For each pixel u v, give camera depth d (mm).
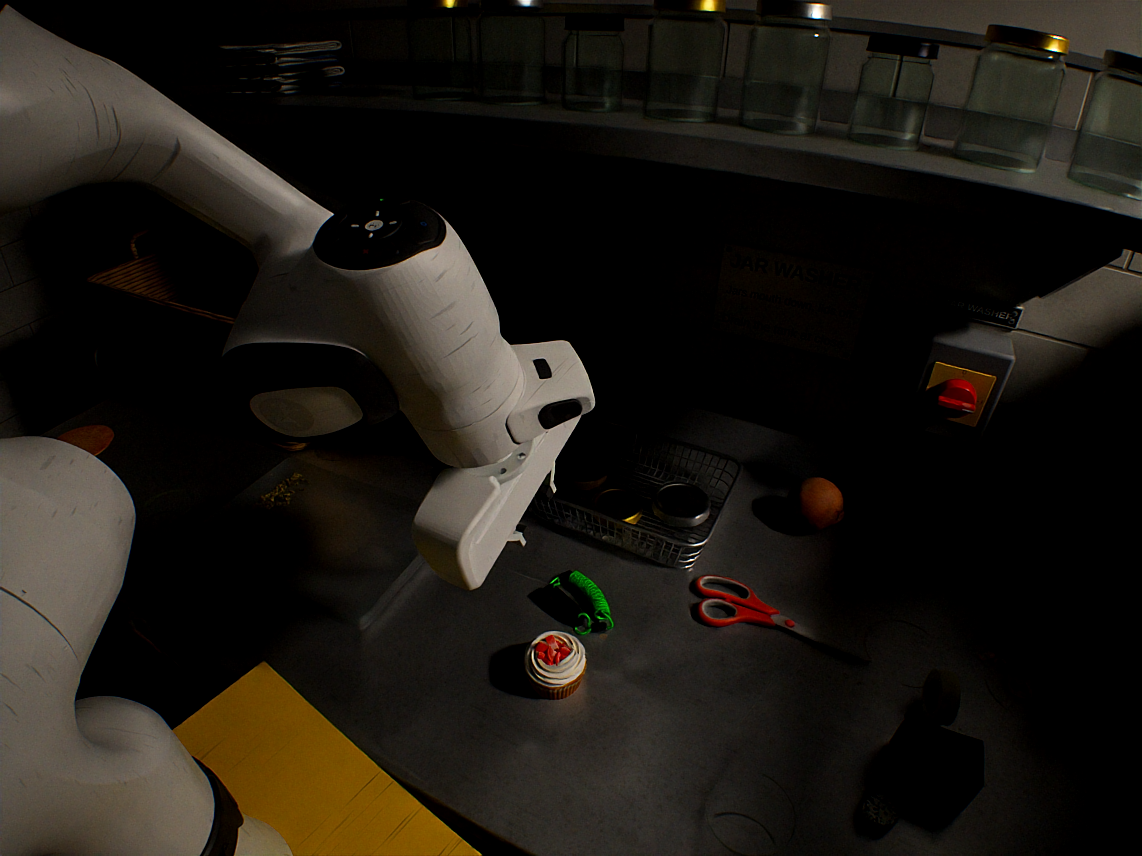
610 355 1009
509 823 534
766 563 804
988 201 464
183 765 348
